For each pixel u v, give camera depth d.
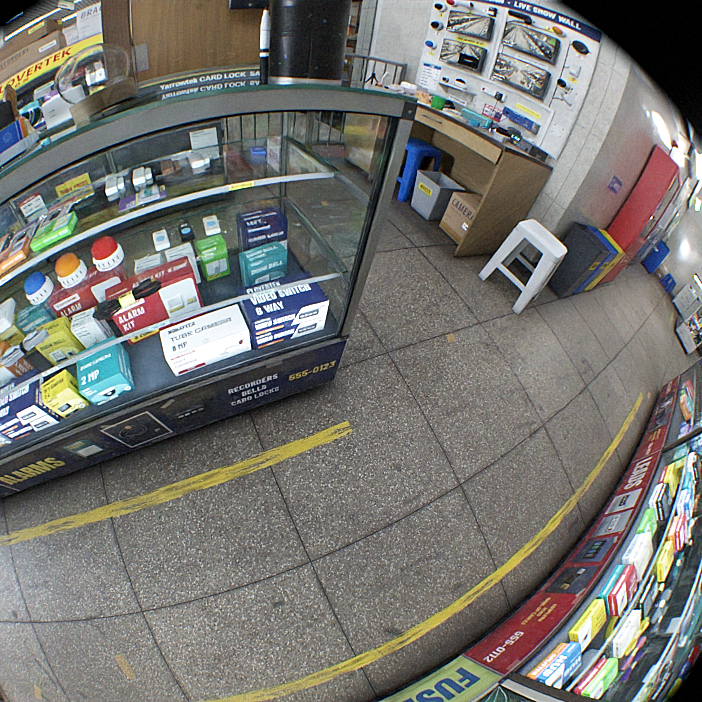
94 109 0.167
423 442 1.043
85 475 0.909
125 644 0.665
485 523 0.917
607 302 1.690
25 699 0.371
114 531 0.840
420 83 1.314
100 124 0.171
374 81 1.682
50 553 0.762
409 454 1.021
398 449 1.027
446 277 1.446
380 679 0.672
